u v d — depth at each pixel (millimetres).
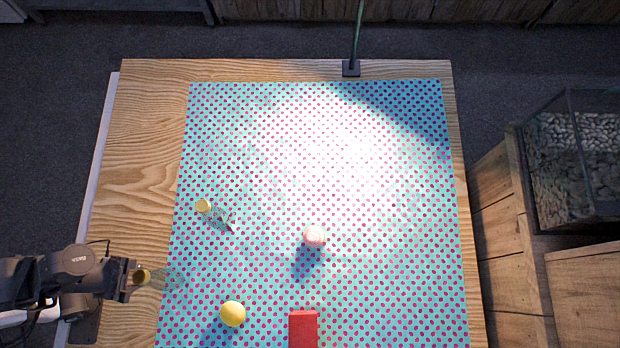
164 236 1018
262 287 973
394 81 1170
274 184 1063
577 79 1988
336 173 1073
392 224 1024
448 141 1103
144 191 1060
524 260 849
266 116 1133
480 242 1079
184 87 1169
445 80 1171
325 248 1000
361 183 1062
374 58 2040
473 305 956
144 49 2069
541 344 774
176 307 958
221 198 1051
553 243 821
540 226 815
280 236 1015
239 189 1059
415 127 1118
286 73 1183
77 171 1839
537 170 829
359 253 997
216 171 1077
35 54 2063
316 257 996
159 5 1966
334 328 940
